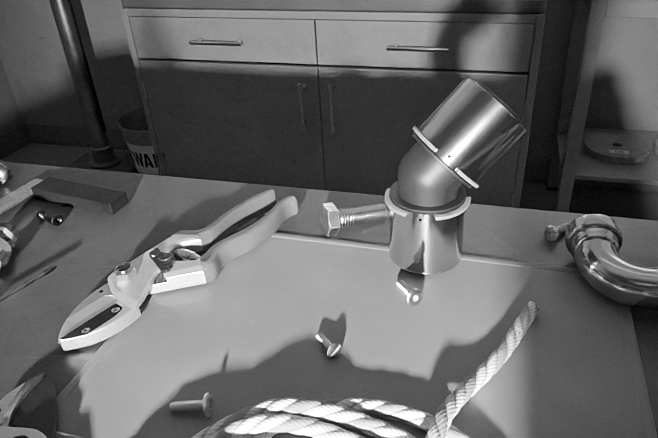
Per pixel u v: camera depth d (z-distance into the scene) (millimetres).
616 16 1558
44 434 303
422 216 389
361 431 302
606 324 367
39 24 2500
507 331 365
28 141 2846
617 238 402
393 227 412
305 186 1948
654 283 359
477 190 1795
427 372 339
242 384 337
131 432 311
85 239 480
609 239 395
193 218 501
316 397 326
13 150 2763
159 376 345
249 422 291
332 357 349
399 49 1584
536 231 462
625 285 366
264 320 383
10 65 2651
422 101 1691
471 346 355
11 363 361
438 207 390
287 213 479
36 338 380
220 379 341
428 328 370
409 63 1642
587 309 379
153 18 1769
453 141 370
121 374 347
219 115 1889
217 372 346
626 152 1881
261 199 486
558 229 450
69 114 2712
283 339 367
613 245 394
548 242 449
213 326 380
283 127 1852
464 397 307
